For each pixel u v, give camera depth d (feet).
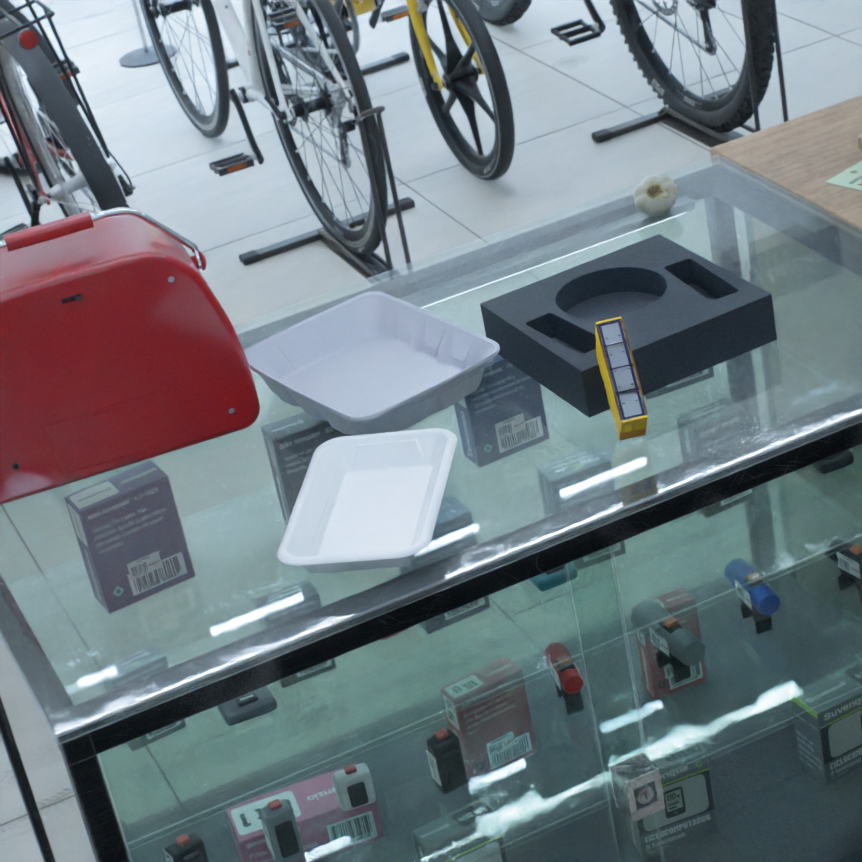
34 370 6.854
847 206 7.882
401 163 17.325
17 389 6.862
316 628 6.145
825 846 7.686
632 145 16.796
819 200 7.969
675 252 7.411
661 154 16.540
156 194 17.677
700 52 18.306
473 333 7.210
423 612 6.212
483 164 16.522
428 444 6.752
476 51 15.792
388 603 6.192
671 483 6.488
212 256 16.360
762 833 7.805
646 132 16.975
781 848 7.718
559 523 6.403
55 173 15.833
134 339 6.916
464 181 16.766
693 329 6.920
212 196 17.421
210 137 18.490
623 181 16.221
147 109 19.539
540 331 7.189
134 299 6.862
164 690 6.009
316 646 6.105
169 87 19.964
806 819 7.828
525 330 7.097
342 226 15.889
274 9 19.161
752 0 15.266
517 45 19.276
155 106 19.571
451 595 6.230
